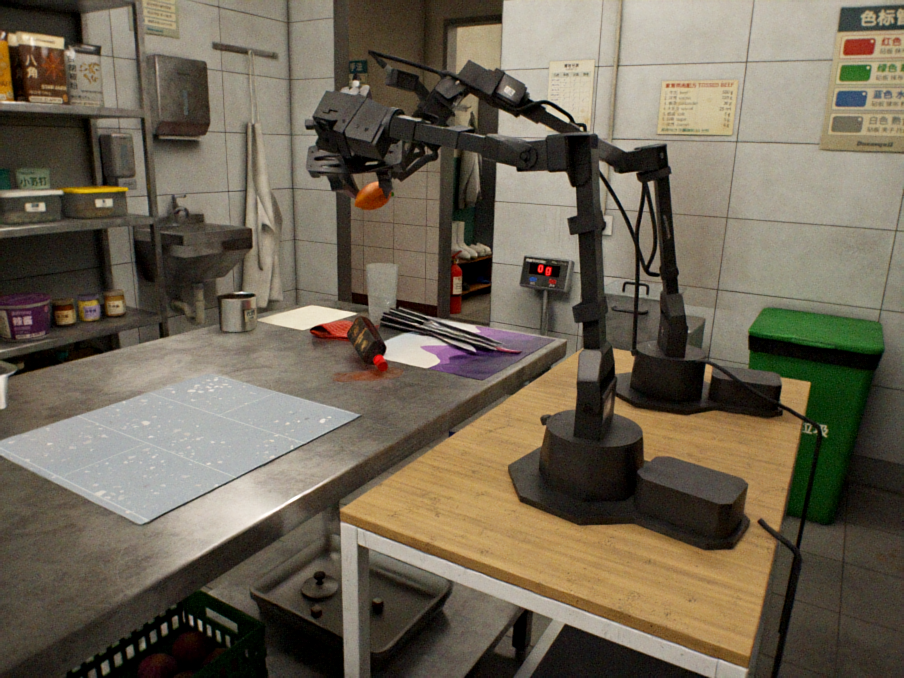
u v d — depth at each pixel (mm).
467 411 1135
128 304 3130
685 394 1176
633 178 2891
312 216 3887
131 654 1415
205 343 1402
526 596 698
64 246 2823
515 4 2989
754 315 2756
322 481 834
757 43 2531
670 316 1153
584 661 1366
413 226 5115
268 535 759
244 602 1595
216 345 1390
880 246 2468
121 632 608
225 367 1253
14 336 2376
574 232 789
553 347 1439
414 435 999
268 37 3575
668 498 775
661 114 2767
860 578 2067
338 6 3522
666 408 1146
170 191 3223
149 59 2914
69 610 587
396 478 893
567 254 3126
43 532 704
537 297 3255
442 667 1410
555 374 1330
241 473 843
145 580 632
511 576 700
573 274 3132
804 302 2647
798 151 2541
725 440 1037
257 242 3650
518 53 3033
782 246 2644
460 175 5815
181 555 674
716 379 1166
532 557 725
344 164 1008
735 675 596
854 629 1837
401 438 971
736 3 2537
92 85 2496
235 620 1357
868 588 2018
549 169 764
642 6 2715
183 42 3144
